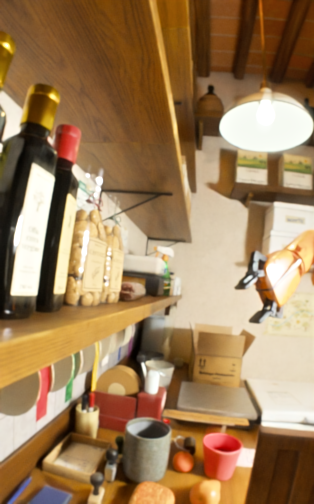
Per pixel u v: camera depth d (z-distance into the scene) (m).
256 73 2.020
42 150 0.231
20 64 0.370
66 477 0.585
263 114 0.941
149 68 0.376
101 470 0.641
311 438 0.285
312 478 0.277
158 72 0.383
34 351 0.180
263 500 0.287
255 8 1.367
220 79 2.070
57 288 0.299
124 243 1.357
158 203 1.082
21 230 0.218
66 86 0.427
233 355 1.329
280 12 1.416
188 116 1.066
